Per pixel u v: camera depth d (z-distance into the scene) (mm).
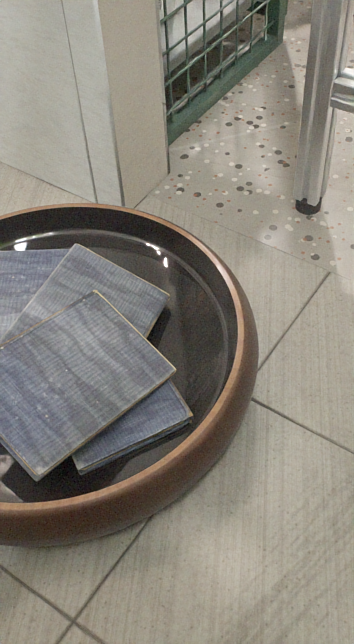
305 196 981
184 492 680
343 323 862
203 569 671
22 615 650
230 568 670
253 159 1082
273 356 833
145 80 910
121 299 780
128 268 866
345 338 846
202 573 668
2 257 826
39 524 625
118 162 937
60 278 767
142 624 640
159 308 793
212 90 1169
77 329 715
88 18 785
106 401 674
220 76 1189
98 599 656
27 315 721
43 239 907
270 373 817
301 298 892
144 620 642
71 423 646
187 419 717
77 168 993
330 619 636
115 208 887
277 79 1228
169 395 723
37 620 647
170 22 1133
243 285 910
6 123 1020
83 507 626
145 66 897
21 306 776
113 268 804
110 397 679
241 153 1094
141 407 715
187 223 993
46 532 629
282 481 727
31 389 653
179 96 1206
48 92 915
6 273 809
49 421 639
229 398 694
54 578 672
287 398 794
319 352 834
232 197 1026
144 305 786
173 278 852
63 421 644
